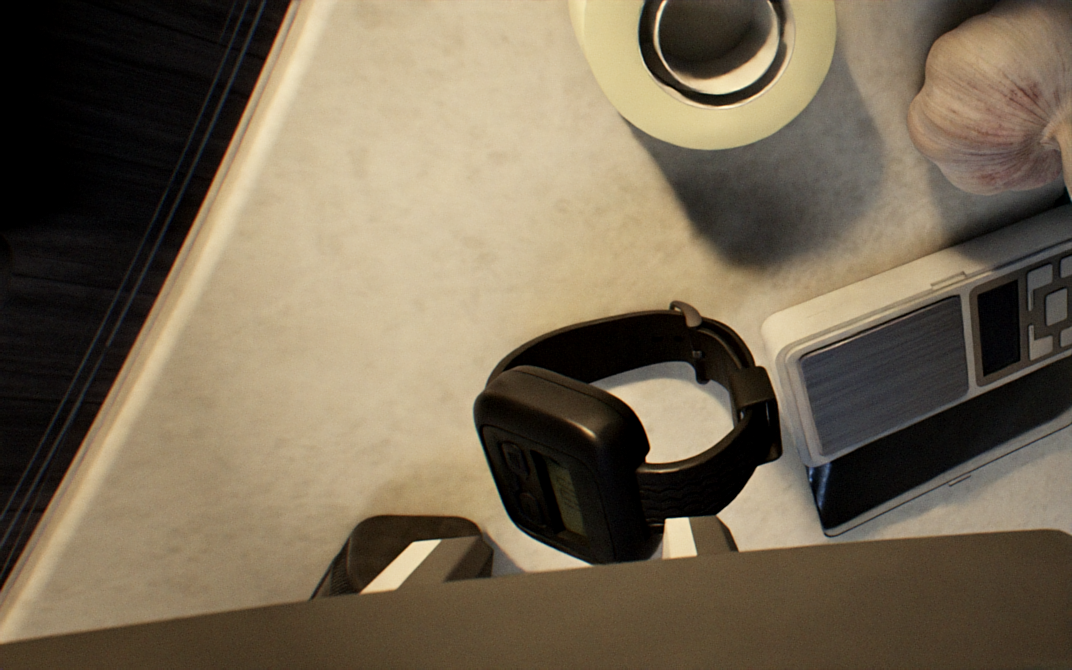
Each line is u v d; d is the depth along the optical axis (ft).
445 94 0.622
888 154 0.823
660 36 0.667
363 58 0.591
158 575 0.720
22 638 0.702
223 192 0.643
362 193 0.633
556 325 0.756
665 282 0.783
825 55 0.668
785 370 0.840
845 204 0.830
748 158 0.756
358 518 0.770
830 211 0.827
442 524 0.795
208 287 0.625
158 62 3.008
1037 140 0.732
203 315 0.633
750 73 0.660
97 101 3.001
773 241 0.814
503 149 0.659
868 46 0.753
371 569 0.728
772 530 1.033
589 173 0.698
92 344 1.642
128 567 0.707
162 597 0.731
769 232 0.807
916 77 0.792
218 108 1.132
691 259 0.783
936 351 0.911
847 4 0.723
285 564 0.763
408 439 0.751
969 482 1.173
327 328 0.673
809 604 0.200
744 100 0.661
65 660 0.179
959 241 0.928
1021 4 0.713
